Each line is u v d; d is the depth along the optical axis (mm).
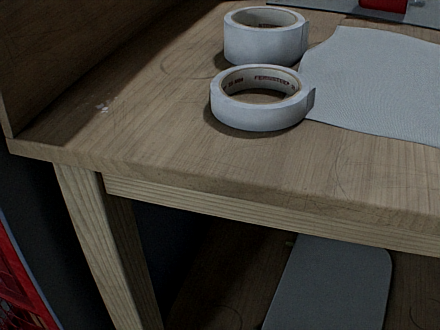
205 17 656
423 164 388
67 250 577
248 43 494
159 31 606
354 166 380
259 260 1043
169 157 377
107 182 470
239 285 984
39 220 502
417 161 391
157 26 623
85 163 386
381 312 923
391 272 1011
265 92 473
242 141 400
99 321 697
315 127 424
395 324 919
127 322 656
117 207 519
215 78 440
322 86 488
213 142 397
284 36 492
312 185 358
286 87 465
